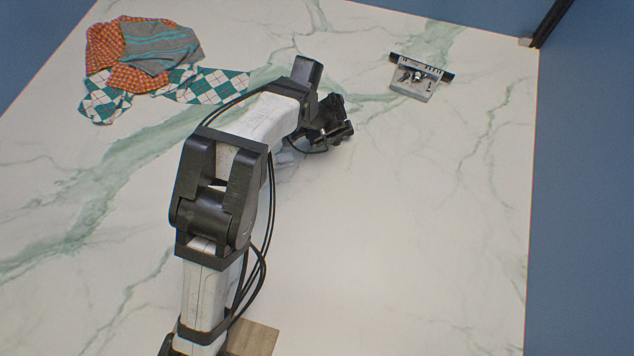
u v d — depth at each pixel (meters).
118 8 1.091
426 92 0.933
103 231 0.792
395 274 0.760
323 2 1.114
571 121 0.754
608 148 0.612
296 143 0.895
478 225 0.809
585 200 0.635
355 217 0.813
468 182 0.854
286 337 0.705
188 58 1.001
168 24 1.044
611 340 0.494
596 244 0.576
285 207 0.821
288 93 0.590
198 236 0.474
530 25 1.015
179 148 0.884
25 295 0.732
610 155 0.602
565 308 0.608
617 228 0.540
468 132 0.915
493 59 1.022
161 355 0.666
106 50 1.006
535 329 0.677
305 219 0.810
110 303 0.728
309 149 0.888
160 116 0.924
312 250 0.779
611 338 0.495
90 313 0.719
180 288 0.742
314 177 0.855
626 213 0.530
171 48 0.991
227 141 0.436
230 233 0.429
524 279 0.759
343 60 1.013
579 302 0.578
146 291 0.738
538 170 0.840
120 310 0.722
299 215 0.813
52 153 0.874
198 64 1.000
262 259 0.562
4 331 0.703
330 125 0.752
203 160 0.425
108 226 0.797
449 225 0.808
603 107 0.657
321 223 0.806
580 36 0.817
